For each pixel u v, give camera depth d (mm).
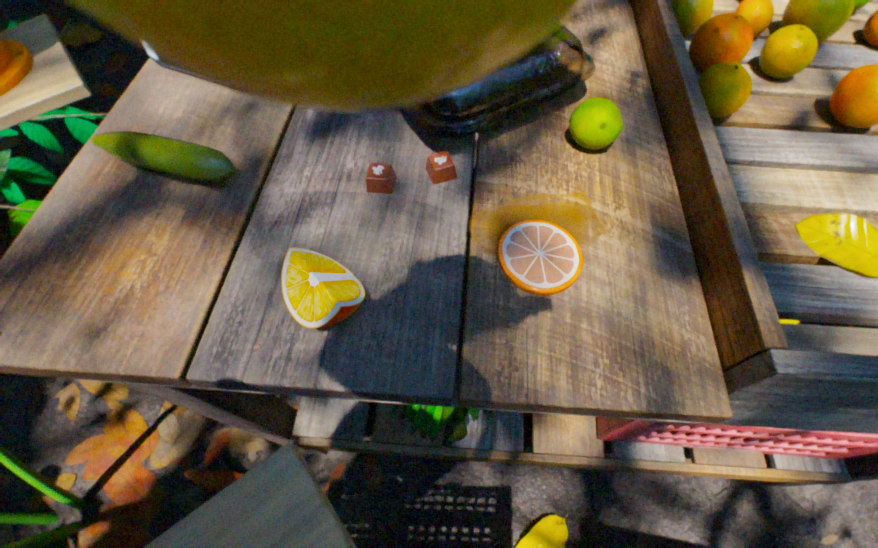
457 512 994
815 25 560
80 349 325
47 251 369
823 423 384
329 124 460
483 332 341
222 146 439
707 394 319
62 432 934
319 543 250
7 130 714
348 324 341
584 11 589
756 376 294
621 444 806
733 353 322
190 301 348
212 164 377
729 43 509
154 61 499
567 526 984
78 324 335
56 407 950
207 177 384
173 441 1004
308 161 431
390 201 407
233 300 350
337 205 403
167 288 353
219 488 958
